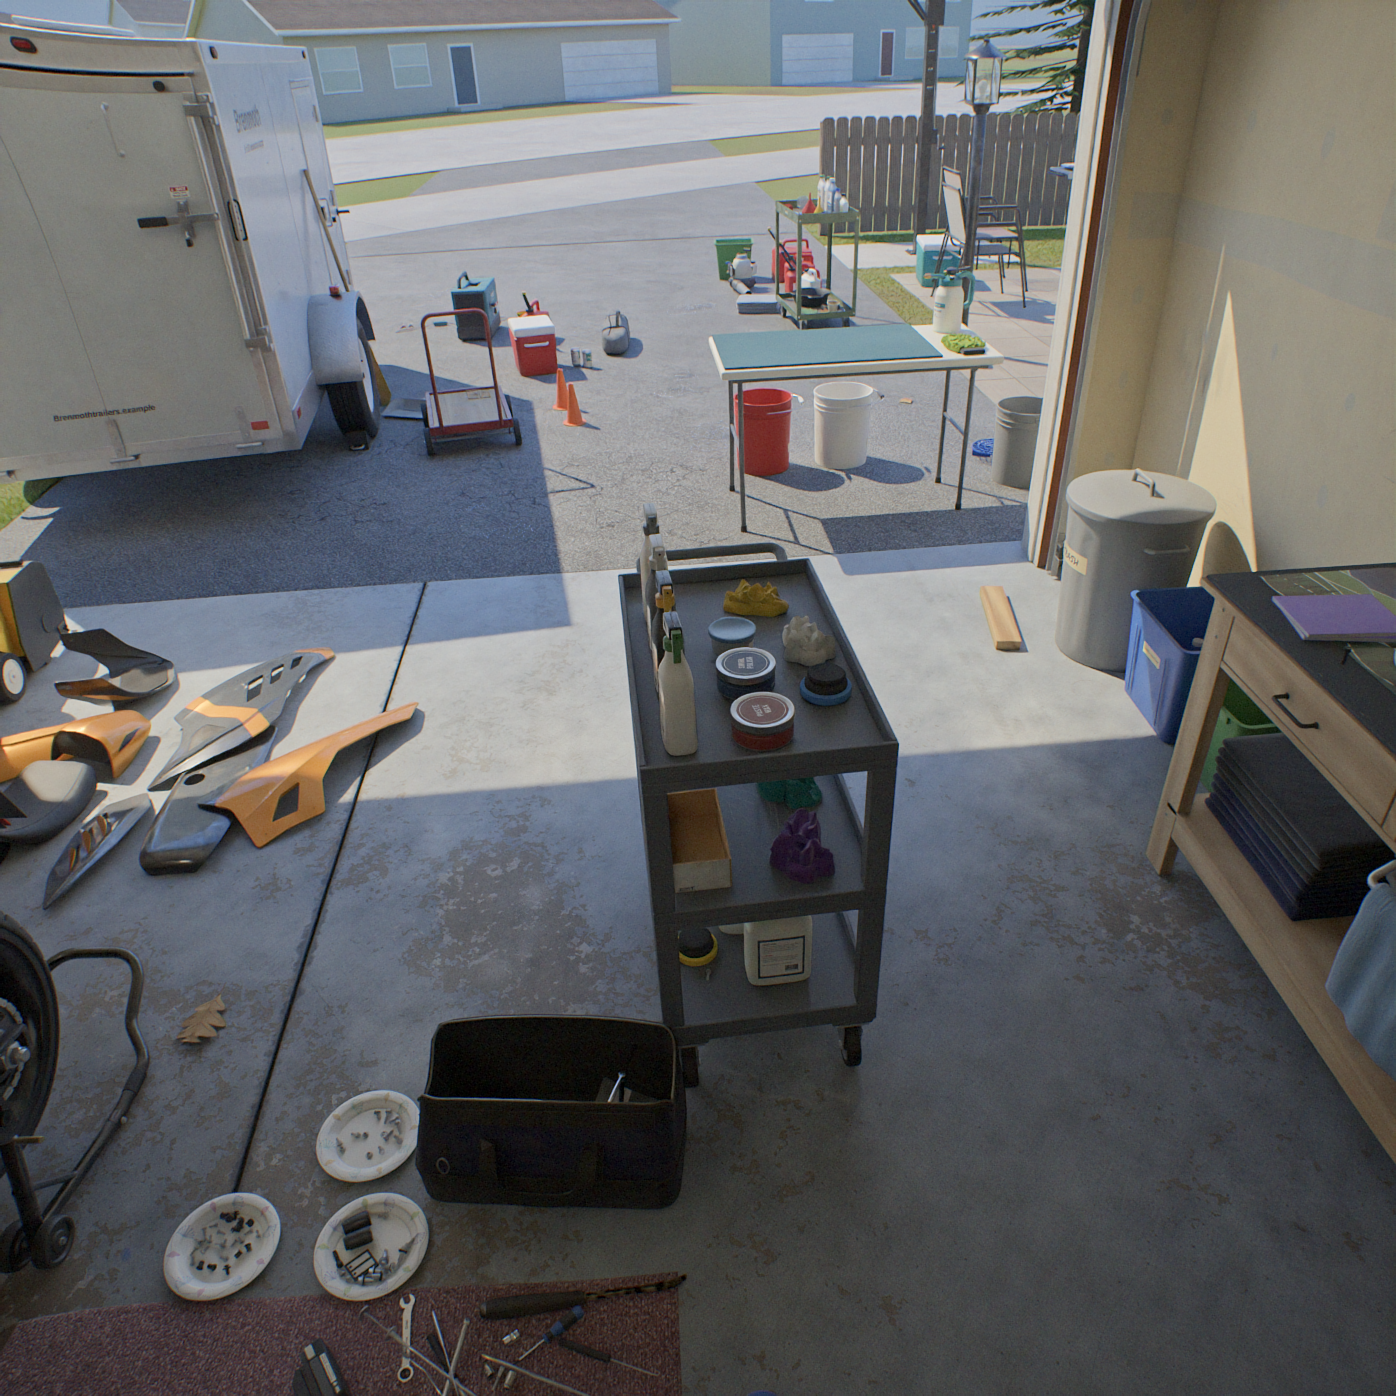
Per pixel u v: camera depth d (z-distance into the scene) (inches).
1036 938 100.47
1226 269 128.99
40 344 169.84
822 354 172.18
